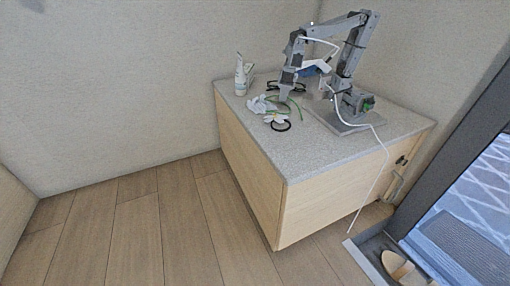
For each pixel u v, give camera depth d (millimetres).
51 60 576
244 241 639
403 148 563
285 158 439
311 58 965
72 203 755
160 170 891
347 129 506
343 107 556
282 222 487
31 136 654
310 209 513
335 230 667
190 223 688
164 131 842
